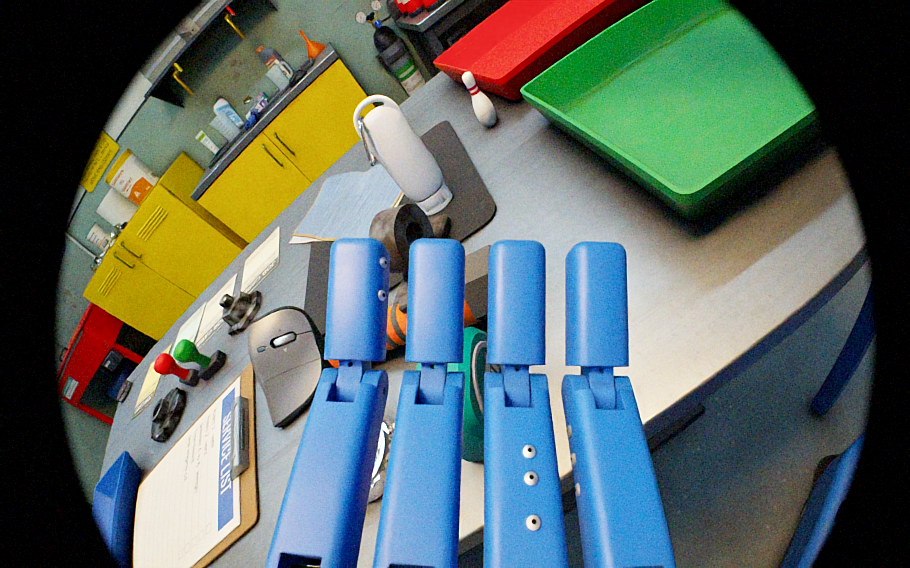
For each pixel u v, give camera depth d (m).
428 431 0.074
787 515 0.703
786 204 0.213
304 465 0.070
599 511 0.064
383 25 1.914
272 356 0.360
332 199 0.612
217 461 0.402
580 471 0.073
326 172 0.726
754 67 0.276
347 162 0.687
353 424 0.075
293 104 1.579
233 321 0.555
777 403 0.823
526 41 0.544
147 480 0.490
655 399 0.204
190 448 0.456
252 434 0.393
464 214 0.387
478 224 0.365
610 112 0.346
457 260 0.085
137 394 0.739
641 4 0.426
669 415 0.204
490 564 0.059
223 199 1.729
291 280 0.547
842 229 0.184
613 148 0.257
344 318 0.084
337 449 0.072
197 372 0.560
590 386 0.082
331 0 1.743
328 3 1.748
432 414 0.077
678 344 0.212
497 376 0.085
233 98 1.882
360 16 1.683
